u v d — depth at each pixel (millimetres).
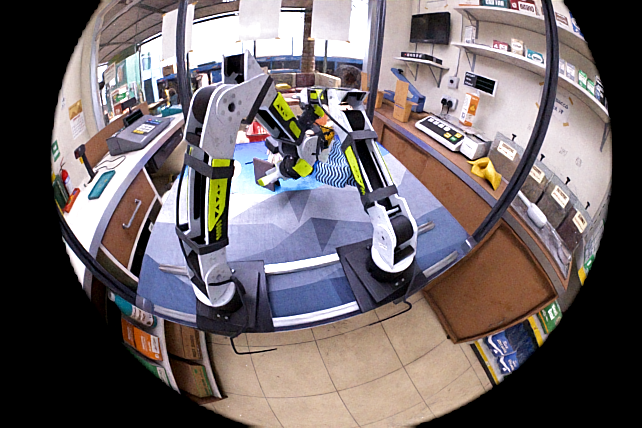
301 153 399
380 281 321
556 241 167
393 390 246
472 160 672
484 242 482
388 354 504
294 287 333
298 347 555
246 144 913
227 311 212
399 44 1372
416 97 1091
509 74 587
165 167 994
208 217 181
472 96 726
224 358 356
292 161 453
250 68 192
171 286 233
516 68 520
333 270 382
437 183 745
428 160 794
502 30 494
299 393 255
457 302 538
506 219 381
